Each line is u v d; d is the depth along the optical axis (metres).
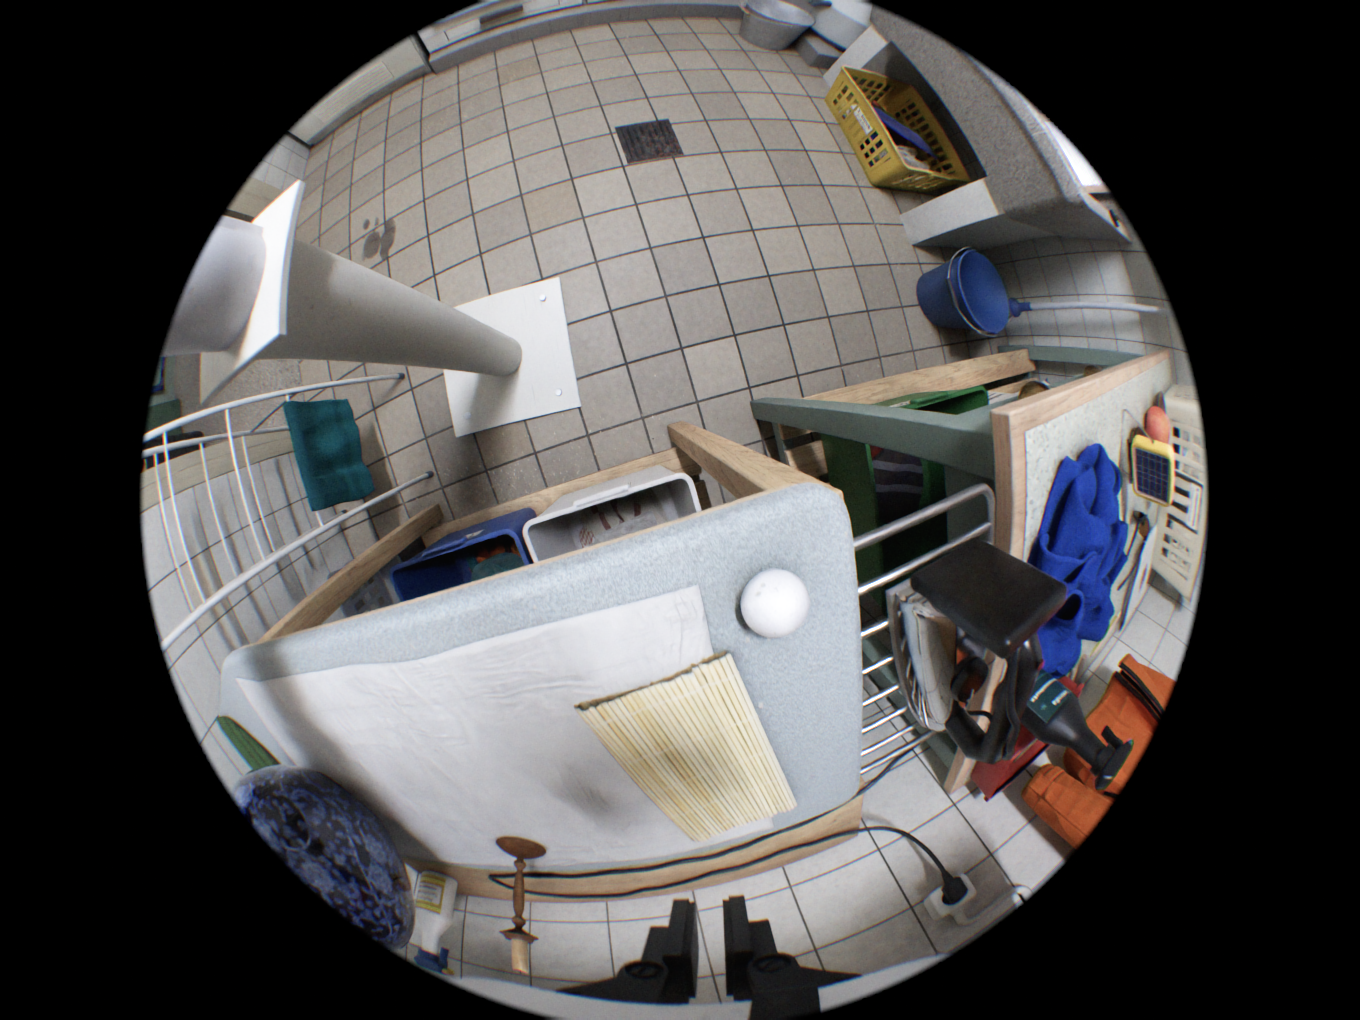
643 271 1.000
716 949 0.305
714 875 0.419
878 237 1.038
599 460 1.110
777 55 0.786
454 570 1.003
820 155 0.944
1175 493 0.327
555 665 0.263
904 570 0.295
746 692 0.281
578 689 0.271
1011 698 0.179
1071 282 0.707
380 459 1.016
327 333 0.246
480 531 0.844
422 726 0.266
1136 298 0.412
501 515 1.012
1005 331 1.172
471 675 0.258
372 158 0.719
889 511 1.023
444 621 0.247
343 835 0.183
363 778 0.278
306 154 0.567
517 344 0.961
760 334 1.081
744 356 1.091
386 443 1.009
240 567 0.535
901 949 0.185
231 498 0.540
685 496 0.848
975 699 0.384
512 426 1.056
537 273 0.963
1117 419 0.302
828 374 1.132
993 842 0.291
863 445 0.761
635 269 0.996
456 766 0.281
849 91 0.717
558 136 0.843
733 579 0.265
